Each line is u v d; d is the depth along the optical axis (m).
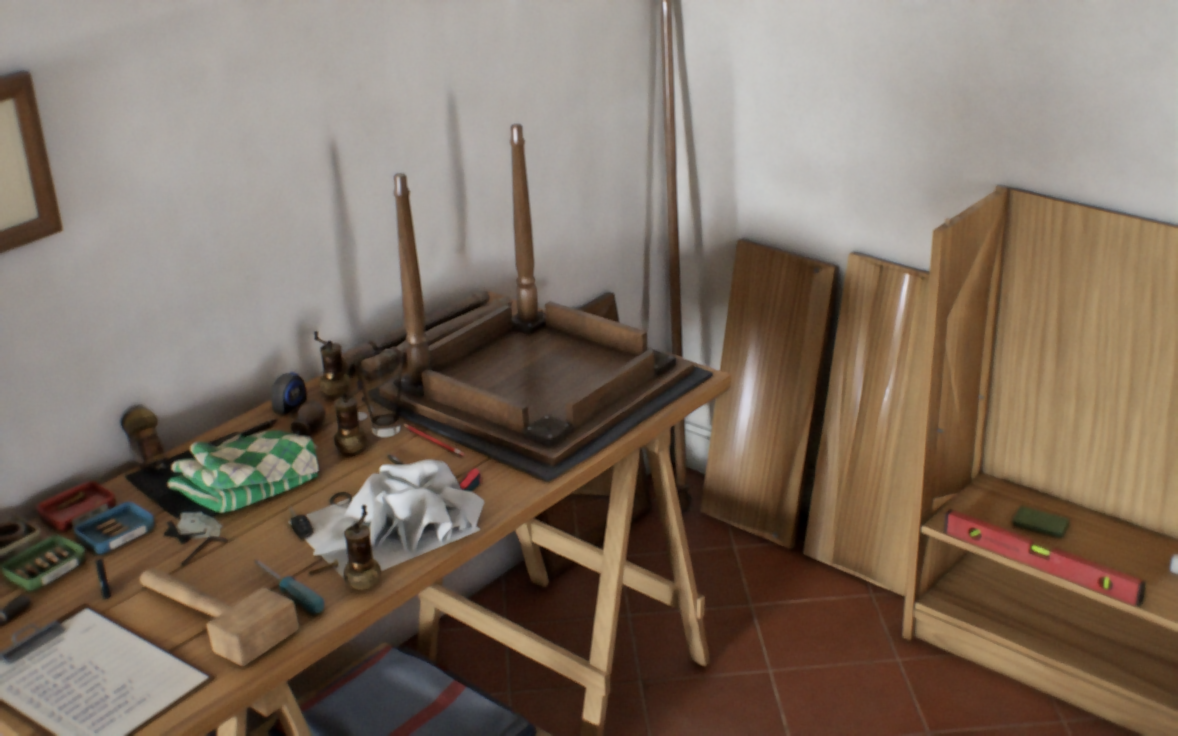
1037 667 3.352
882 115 3.441
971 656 3.488
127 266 2.738
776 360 3.823
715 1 3.622
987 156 3.308
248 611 2.329
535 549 3.703
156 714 2.208
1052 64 3.129
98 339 2.734
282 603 2.341
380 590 2.465
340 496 2.719
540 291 3.674
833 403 3.731
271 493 2.711
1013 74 3.194
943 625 3.483
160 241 2.778
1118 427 3.329
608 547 3.090
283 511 2.681
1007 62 3.193
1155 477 3.316
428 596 3.459
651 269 4.009
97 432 2.789
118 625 2.399
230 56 2.783
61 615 2.433
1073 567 3.202
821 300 3.706
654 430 2.918
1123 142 3.094
